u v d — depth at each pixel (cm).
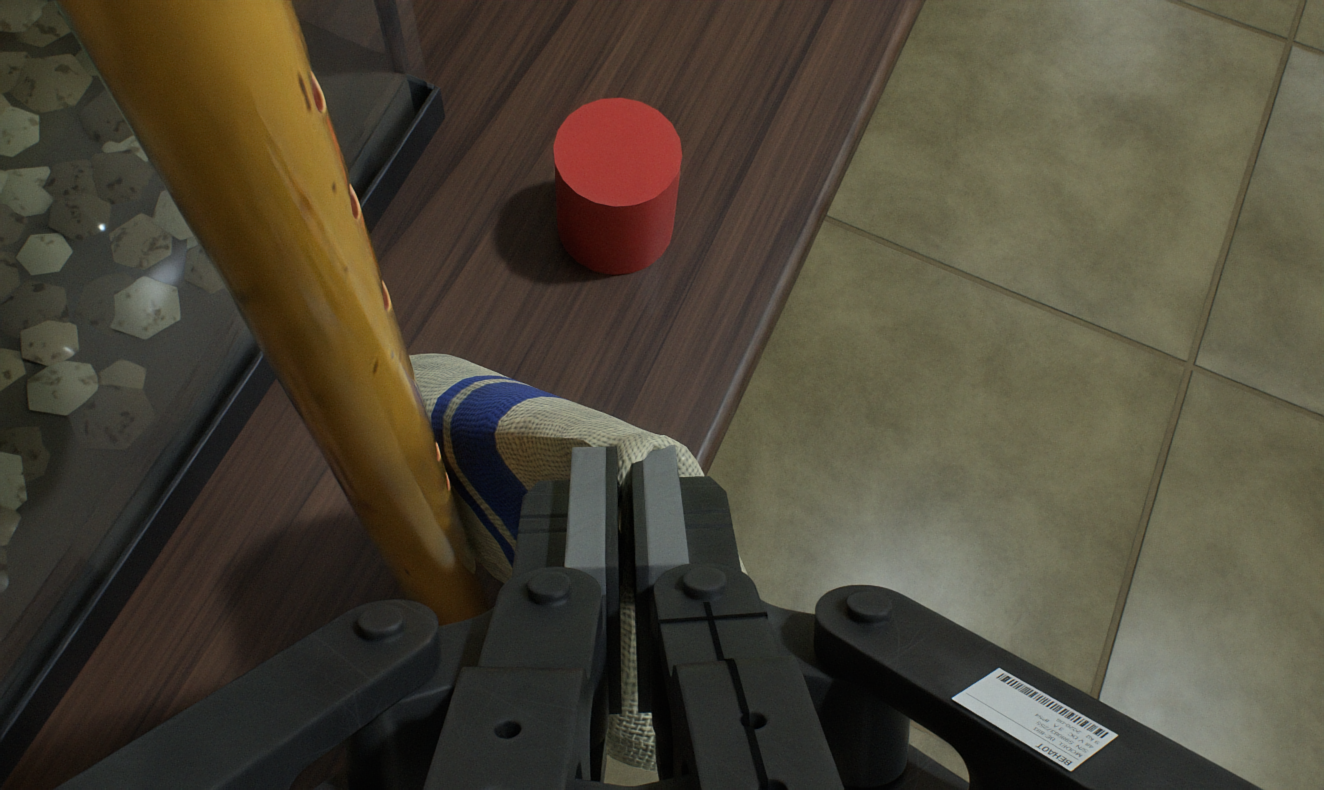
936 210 128.1
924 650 12.8
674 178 34.9
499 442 20.8
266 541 33.9
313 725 11.8
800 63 41.9
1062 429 118.7
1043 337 122.7
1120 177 131.3
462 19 41.7
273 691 12.2
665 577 14.1
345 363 14.8
